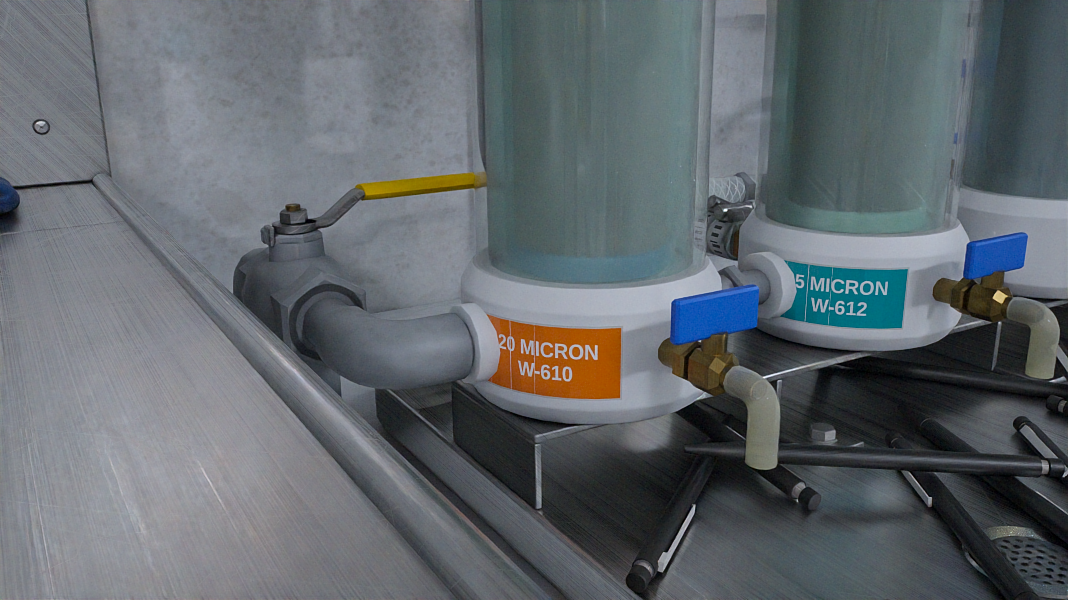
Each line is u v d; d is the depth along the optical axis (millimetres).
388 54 572
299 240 395
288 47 541
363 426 177
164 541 147
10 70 462
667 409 348
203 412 196
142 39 501
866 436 405
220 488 164
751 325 321
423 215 609
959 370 457
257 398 203
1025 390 443
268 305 386
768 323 434
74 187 476
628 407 339
